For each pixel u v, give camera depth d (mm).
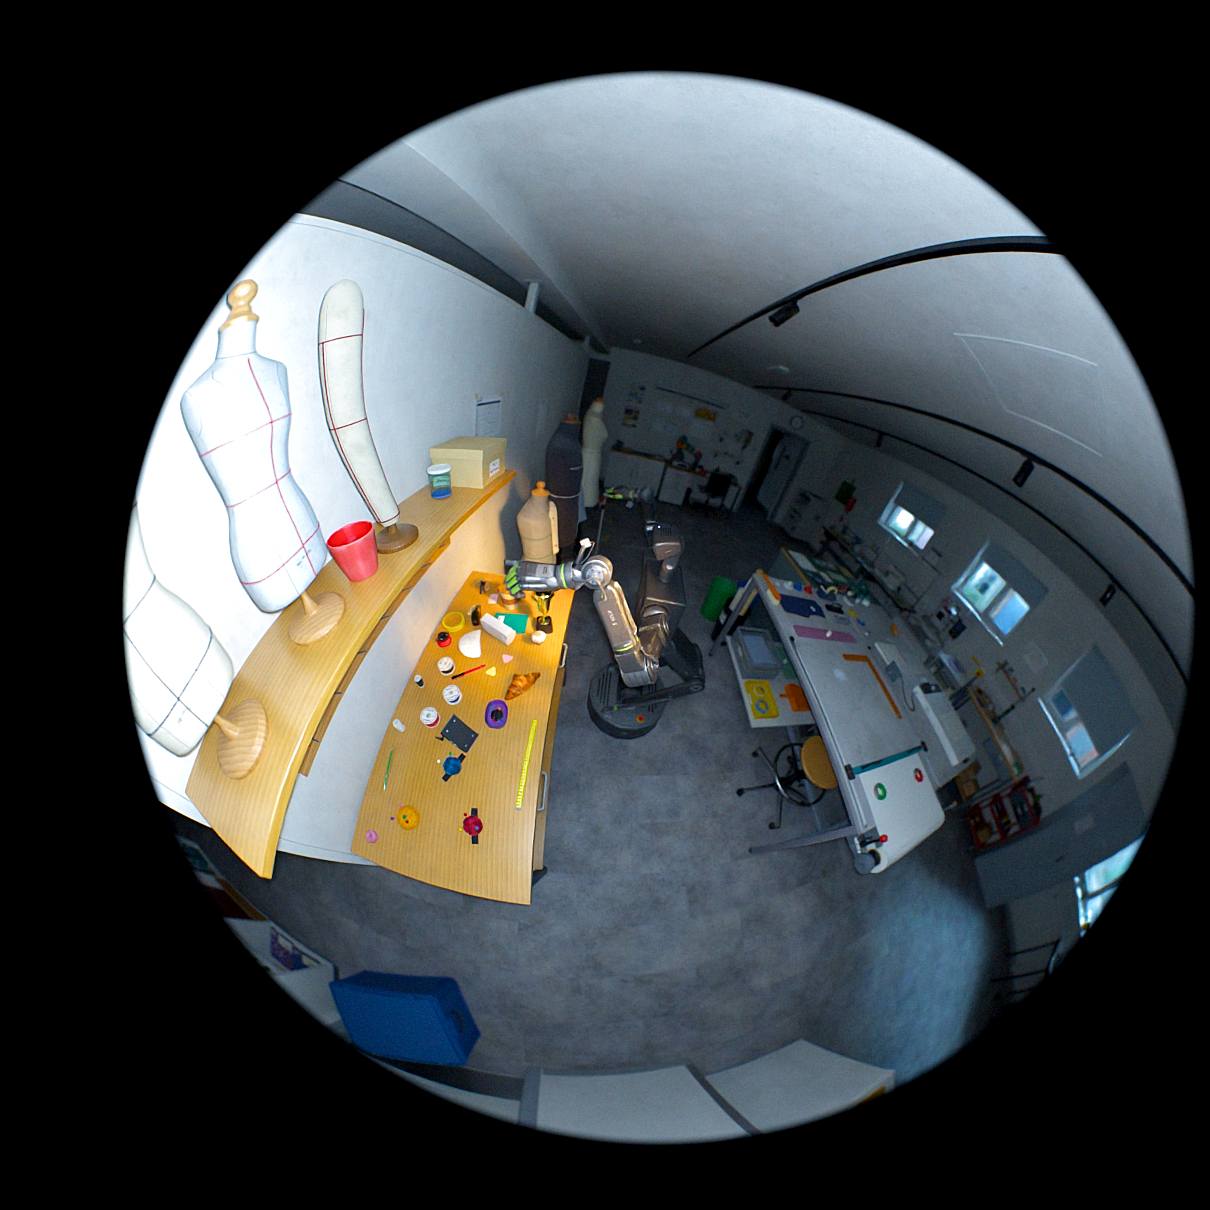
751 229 382
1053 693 1113
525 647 1035
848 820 1316
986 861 957
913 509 3313
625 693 1620
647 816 1404
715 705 2139
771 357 1884
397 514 458
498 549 1602
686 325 1730
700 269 757
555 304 1212
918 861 1225
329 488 331
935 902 881
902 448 2580
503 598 1086
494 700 814
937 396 866
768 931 923
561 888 976
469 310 513
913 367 775
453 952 501
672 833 1354
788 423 4571
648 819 1391
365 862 348
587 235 541
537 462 1994
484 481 775
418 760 598
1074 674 861
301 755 159
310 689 214
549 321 2175
